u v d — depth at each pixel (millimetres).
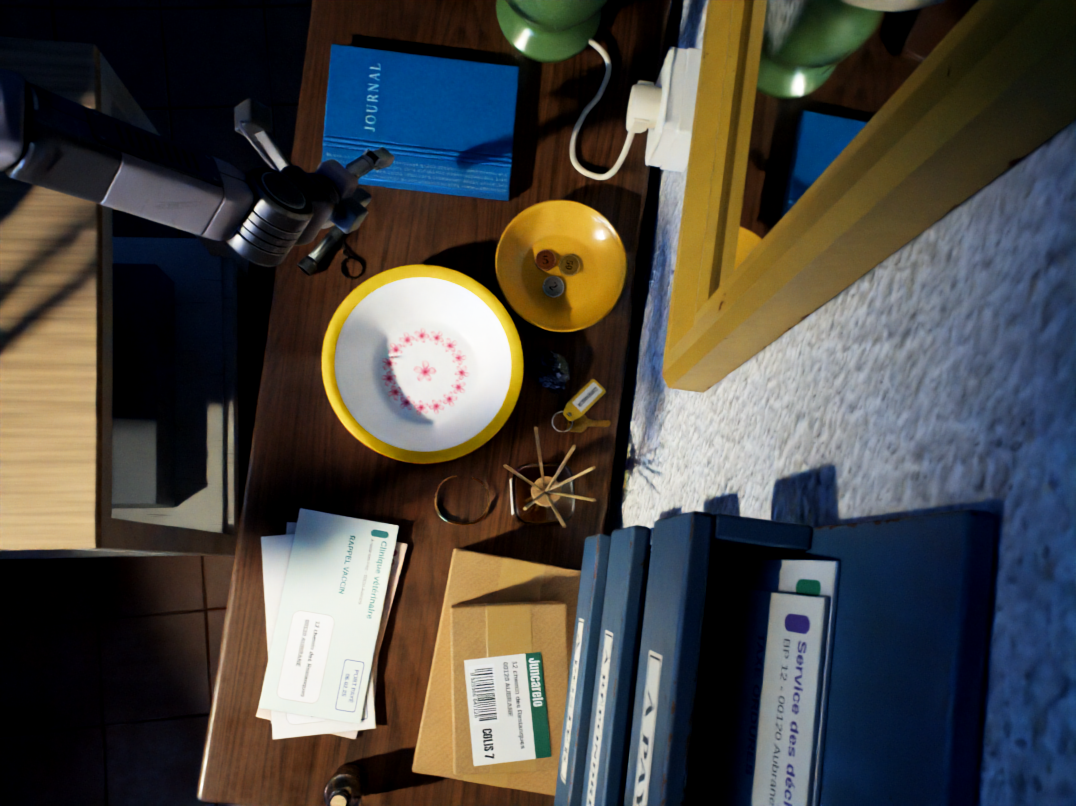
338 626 1021
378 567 1028
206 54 1900
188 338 1706
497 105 1068
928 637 317
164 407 1635
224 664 1022
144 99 1885
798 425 508
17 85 623
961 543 305
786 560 434
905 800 319
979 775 300
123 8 1897
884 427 401
